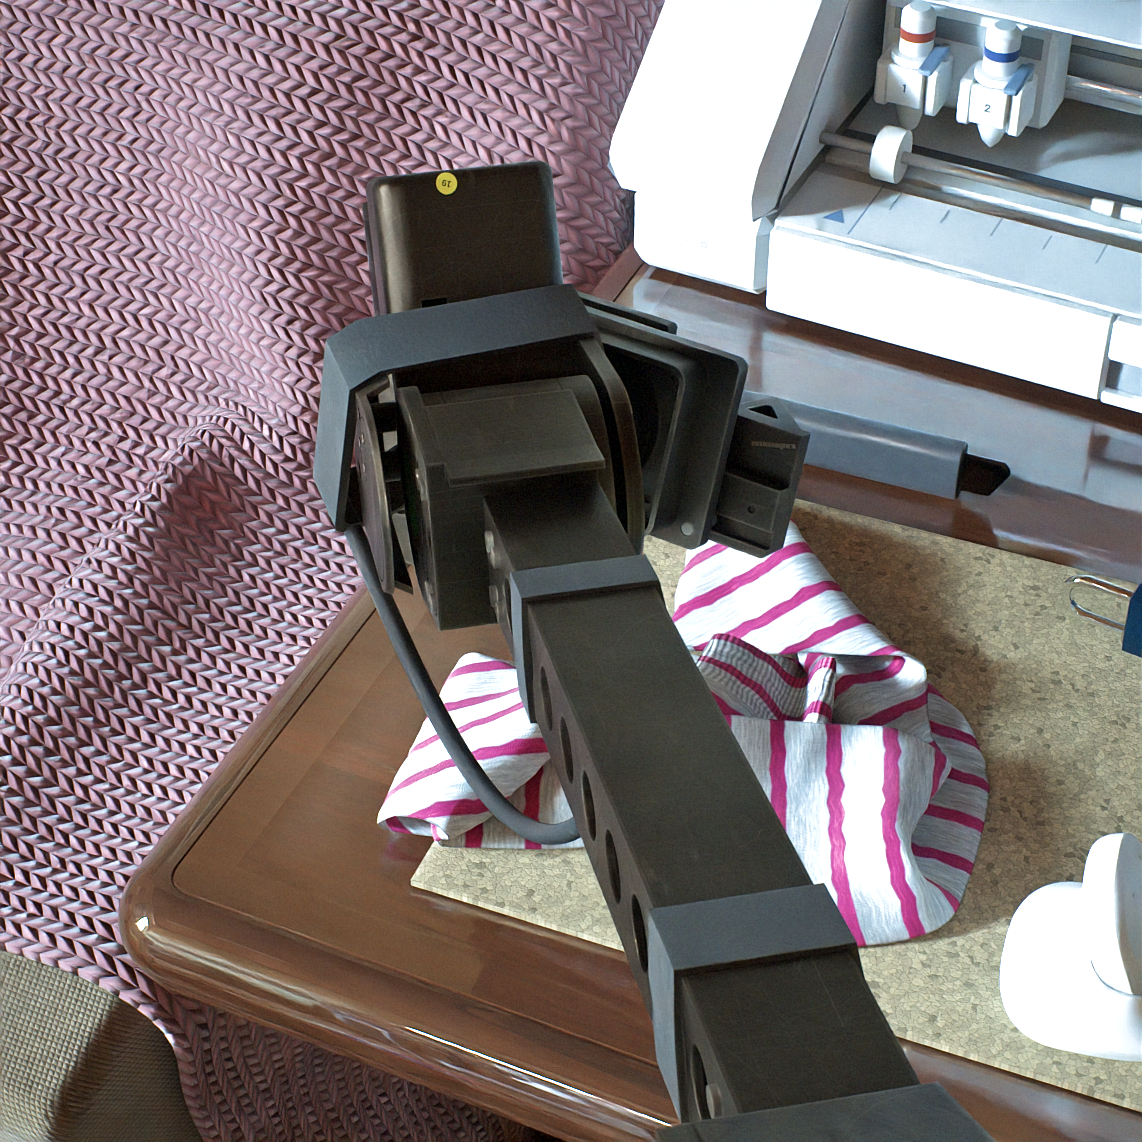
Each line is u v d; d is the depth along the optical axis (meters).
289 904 0.930
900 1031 0.879
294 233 1.303
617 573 0.624
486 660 1.007
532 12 1.280
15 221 1.371
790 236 1.175
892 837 0.914
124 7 1.321
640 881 0.495
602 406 0.729
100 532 1.330
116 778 1.168
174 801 1.150
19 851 1.129
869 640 1.007
